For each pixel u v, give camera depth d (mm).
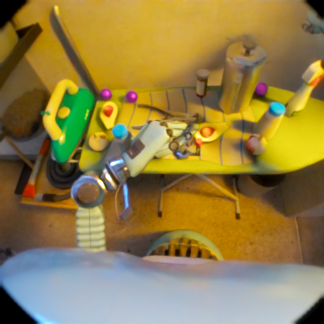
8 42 445
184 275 94
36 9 502
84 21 560
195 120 550
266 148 471
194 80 776
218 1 494
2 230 1361
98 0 501
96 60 703
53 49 652
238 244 1166
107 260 116
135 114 614
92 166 539
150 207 1342
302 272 98
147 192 1397
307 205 959
